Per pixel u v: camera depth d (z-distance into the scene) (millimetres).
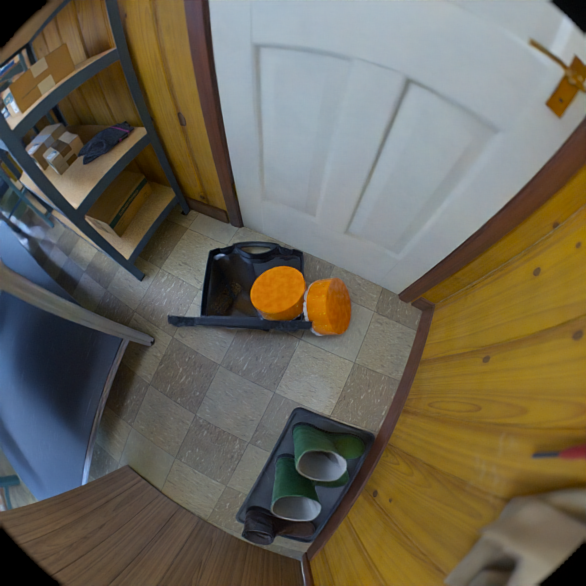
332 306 816
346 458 748
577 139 154
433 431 544
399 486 511
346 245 880
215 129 578
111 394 783
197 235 1063
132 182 822
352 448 752
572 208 271
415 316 1003
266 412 836
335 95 398
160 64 385
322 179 654
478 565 86
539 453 173
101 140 536
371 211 673
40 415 491
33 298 292
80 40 221
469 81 232
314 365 910
